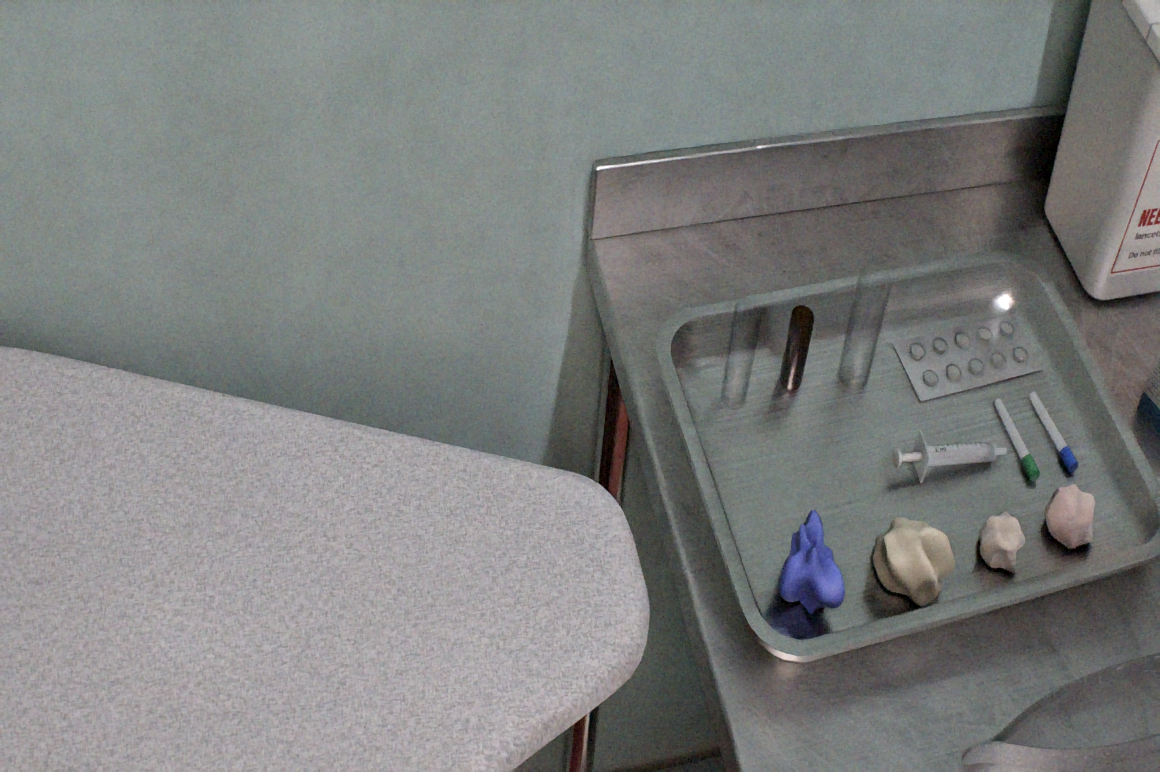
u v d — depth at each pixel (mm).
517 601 721
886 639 790
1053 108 1018
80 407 770
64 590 705
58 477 743
